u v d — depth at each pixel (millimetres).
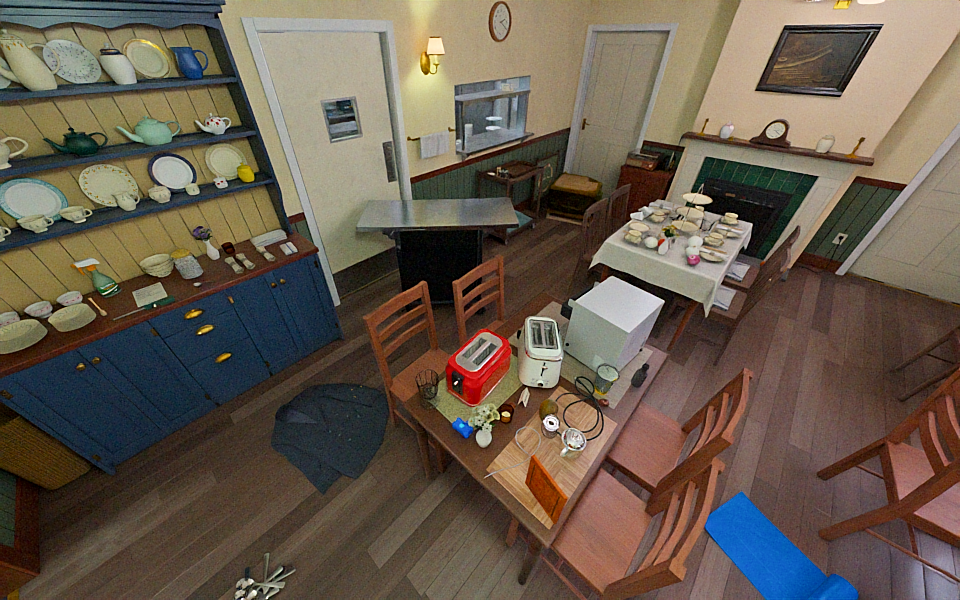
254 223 2314
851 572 1581
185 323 1883
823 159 2975
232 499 1842
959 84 2569
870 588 1535
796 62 2869
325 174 2614
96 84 1519
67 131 1566
